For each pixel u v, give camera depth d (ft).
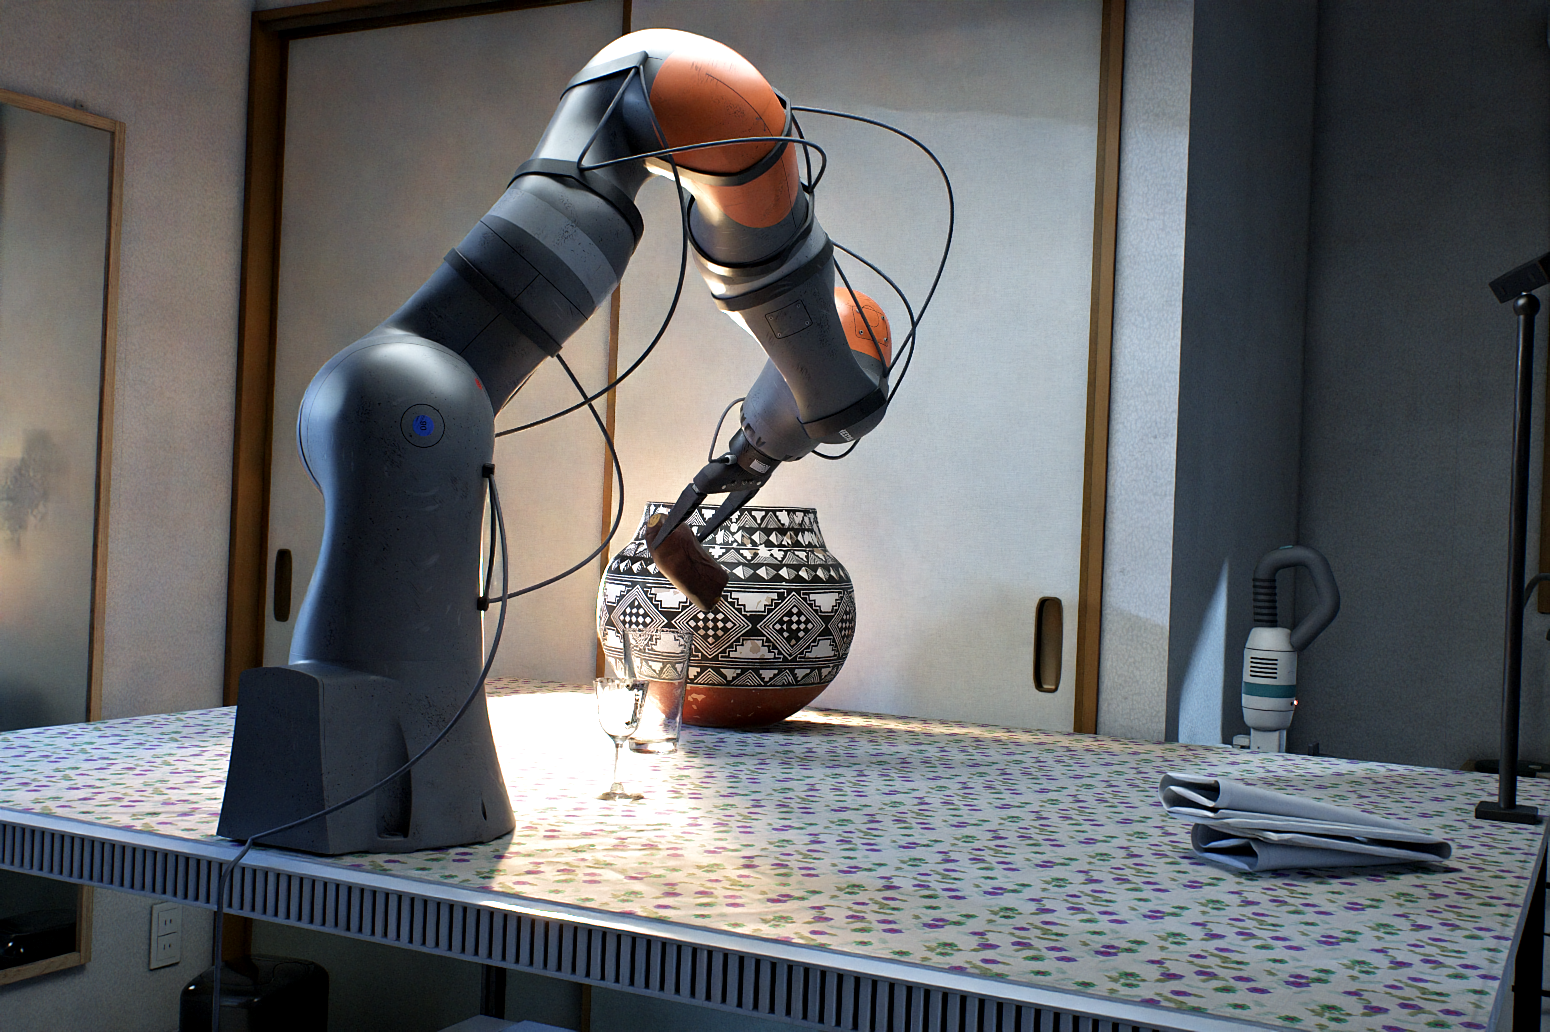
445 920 4.126
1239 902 4.391
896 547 8.539
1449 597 10.112
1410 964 3.820
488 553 9.927
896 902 4.230
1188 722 8.219
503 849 4.683
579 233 4.942
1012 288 8.274
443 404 4.658
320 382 4.757
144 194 9.955
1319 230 10.517
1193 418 8.096
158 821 4.879
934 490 8.447
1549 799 6.404
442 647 4.753
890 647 8.543
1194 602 8.241
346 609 4.664
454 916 4.114
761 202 5.268
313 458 4.739
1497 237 10.028
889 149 8.606
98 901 9.839
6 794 5.206
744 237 5.404
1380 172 10.352
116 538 9.862
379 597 4.653
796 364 5.837
